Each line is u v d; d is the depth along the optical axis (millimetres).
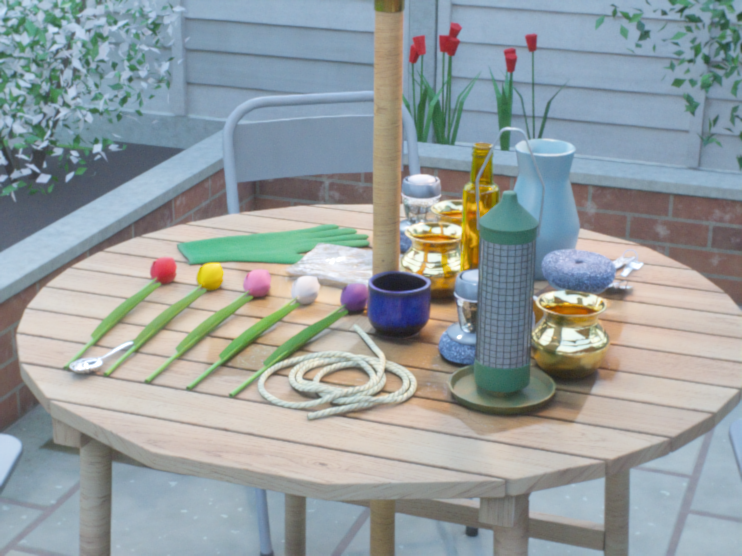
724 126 4692
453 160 4179
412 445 1655
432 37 4888
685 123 4731
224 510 2958
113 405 1746
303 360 1863
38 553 2801
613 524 2399
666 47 4673
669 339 1951
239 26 5164
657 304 2073
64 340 1935
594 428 1700
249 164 2956
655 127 4778
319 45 5079
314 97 2949
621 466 1642
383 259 1989
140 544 2831
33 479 3072
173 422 1705
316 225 2386
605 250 2283
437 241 2121
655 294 2107
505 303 1712
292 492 1589
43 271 3337
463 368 1827
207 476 1621
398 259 2000
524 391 1784
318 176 4355
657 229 4053
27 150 4714
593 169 4085
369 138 3009
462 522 2510
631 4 4667
